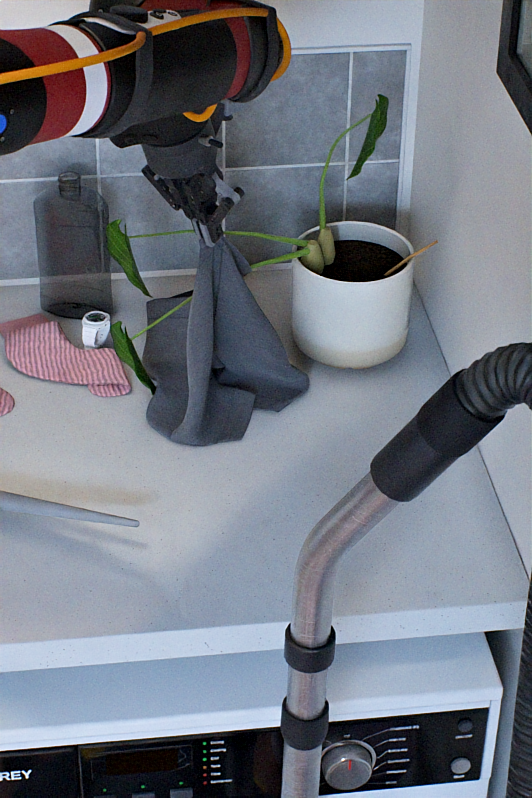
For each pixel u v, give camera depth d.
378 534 1.809
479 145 1.841
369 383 2.029
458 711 1.745
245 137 2.119
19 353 2.044
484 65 1.797
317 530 1.304
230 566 1.766
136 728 1.693
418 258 2.187
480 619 1.735
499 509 1.845
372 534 1.809
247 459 1.909
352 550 1.788
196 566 1.765
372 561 1.775
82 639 1.680
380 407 1.990
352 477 1.886
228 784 1.759
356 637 1.726
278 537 1.803
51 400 1.993
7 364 2.050
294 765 1.458
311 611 1.347
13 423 1.957
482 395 1.147
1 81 1.243
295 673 1.395
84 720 1.687
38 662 1.689
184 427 1.919
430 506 1.847
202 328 1.913
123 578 1.749
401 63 2.089
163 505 1.843
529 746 1.181
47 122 1.324
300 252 1.994
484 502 1.854
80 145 2.096
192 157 1.766
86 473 1.885
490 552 1.788
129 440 1.934
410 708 1.734
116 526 1.814
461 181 1.932
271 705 1.707
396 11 2.057
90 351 2.052
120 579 1.748
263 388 2.010
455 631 1.740
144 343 2.090
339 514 1.280
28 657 1.683
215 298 1.950
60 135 1.364
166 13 1.466
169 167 1.773
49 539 1.796
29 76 1.249
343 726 1.732
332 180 2.170
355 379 2.035
